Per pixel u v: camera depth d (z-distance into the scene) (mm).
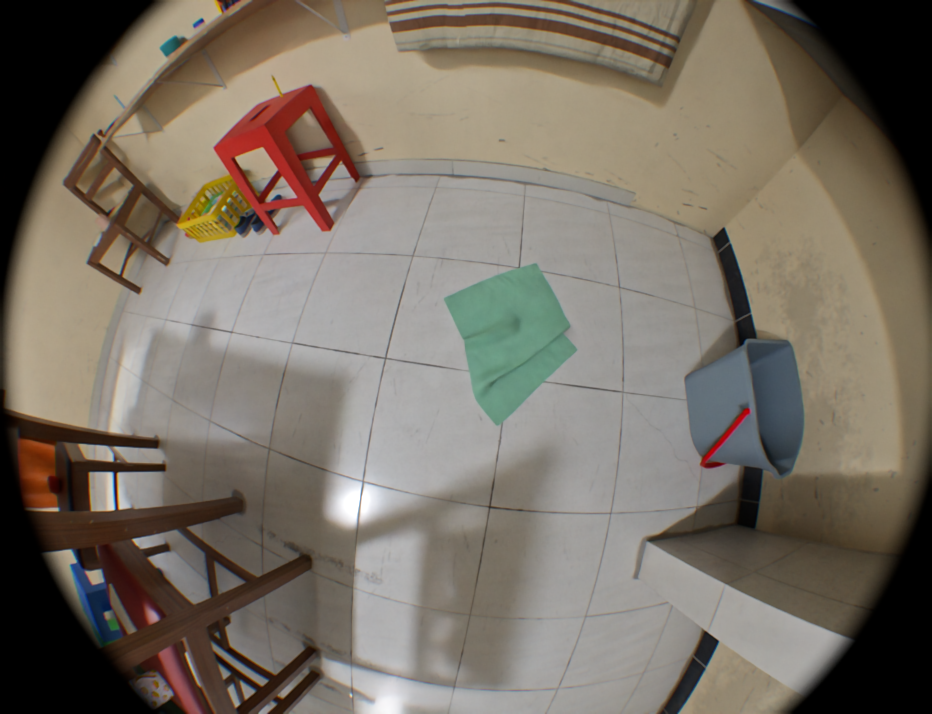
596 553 543
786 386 430
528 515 580
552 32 296
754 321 622
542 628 482
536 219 815
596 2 199
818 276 334
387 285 750
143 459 570
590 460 613
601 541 552
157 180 644
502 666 442
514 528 572
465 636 479
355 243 798
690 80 323
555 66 434
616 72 398
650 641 429
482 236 794
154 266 869
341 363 688
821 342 338
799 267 405
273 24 241
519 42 336
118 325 771
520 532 568
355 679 406
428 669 438
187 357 699
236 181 554
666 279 758
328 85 502
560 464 613
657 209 818
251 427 635
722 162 505
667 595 374
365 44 388
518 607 506
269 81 427
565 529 566
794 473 366
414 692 401
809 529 245
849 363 237
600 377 671
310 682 344
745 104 287
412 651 459
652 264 773
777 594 144
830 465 249
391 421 646
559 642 463
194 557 483
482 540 564
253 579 348
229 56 274
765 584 186
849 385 232
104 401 629
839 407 257
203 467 589
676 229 827
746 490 530
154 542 463
